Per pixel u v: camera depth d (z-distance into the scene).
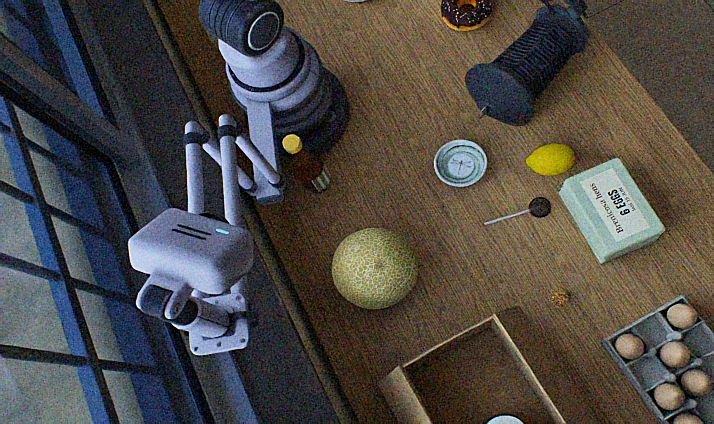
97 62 1.100
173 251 0.533
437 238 1.153
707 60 2.027
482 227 1.146
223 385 0.904
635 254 1.088
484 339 1.078
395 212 1.182
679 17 2.091
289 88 1.054
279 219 1.215
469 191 1.172
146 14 1.175
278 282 1.136
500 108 1.114
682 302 1.038
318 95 1.127
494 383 1.053
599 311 1.067
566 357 1.052
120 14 1.184
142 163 1.045
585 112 1.187
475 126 1.213
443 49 1.279
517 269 1.112
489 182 1.172
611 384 1.028
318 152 1.231
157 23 1.381
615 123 1.170
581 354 1.050
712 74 2.009
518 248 1.124
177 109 1.095
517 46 1.254
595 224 1.048
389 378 0.988
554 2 1.273
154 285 0.544
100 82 1.065
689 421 0.943
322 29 1.341
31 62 0.807
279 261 1.266
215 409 0.870
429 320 1.107
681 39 2.065
